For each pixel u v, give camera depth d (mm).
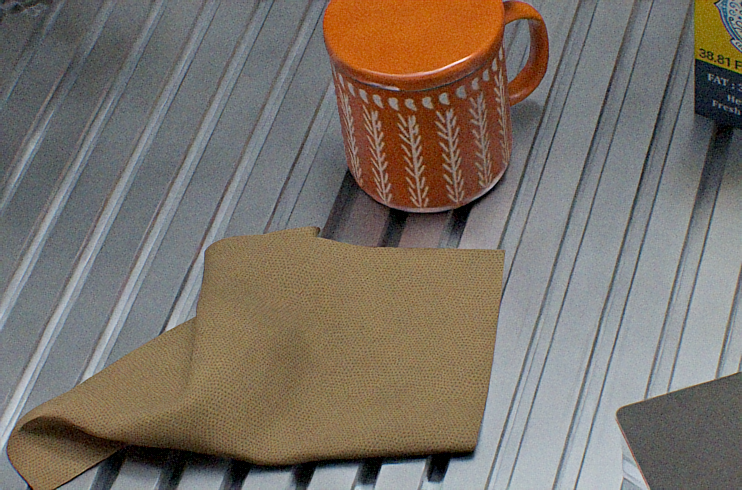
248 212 1137
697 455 801
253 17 1246
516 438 1036
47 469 1035
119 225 1141
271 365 1039
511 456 1029
